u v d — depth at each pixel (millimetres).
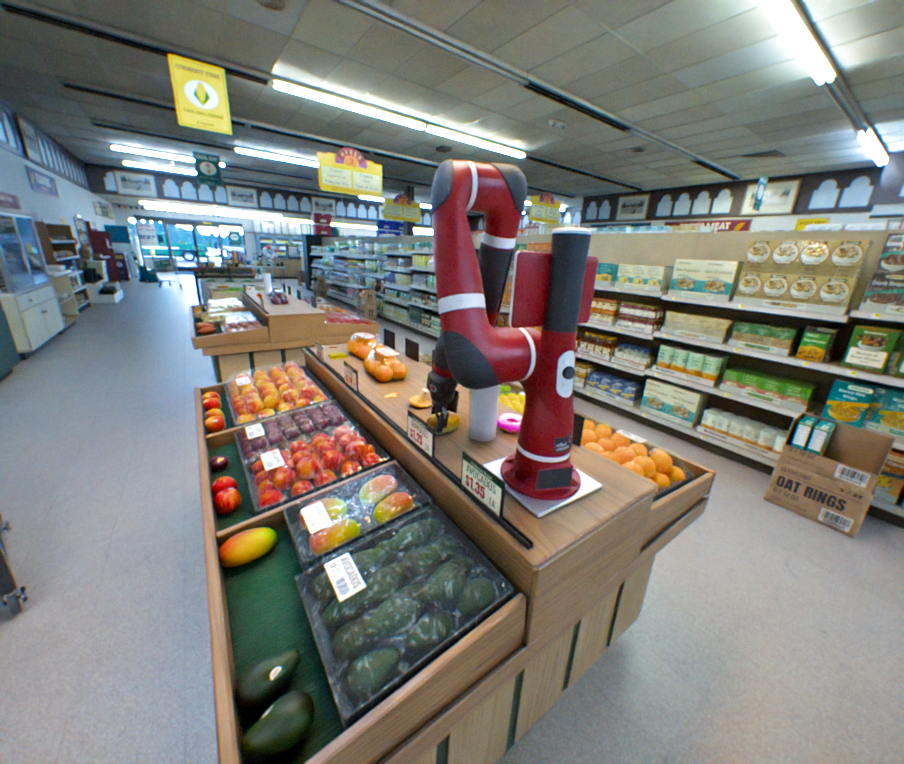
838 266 2404
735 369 3002
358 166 6556
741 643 1534
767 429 2832
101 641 1405
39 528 1923
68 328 5929
